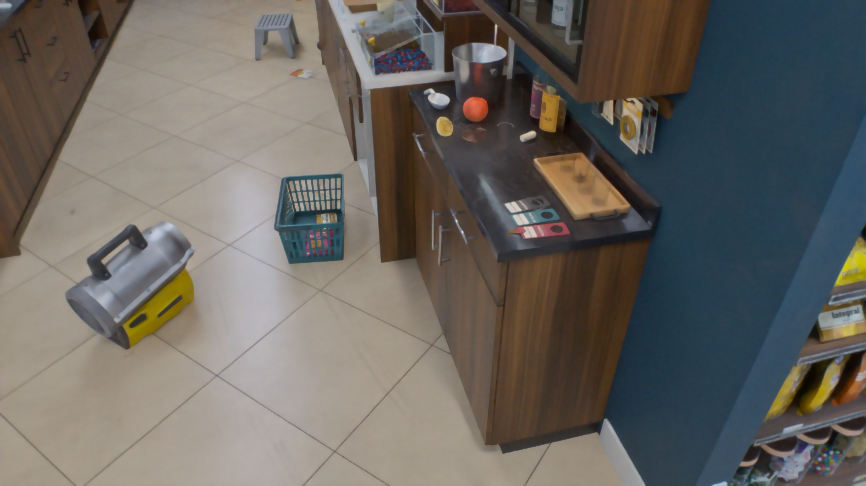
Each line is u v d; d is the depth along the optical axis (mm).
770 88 1141
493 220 1630
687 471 1623
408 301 2712
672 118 1462
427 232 2438
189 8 6209
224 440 2146
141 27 5756
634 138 1530
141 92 4537
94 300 2275
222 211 3276
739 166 1260
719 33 1253
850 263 1298
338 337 2542
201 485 2007
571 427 2086
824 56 1009
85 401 2278
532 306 1678
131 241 2439
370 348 2492
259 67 4890
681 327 1559
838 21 970
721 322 1396
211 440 2146
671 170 1499
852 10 940
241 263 2927
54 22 3910
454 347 2268
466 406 2261
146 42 5416
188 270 2888
